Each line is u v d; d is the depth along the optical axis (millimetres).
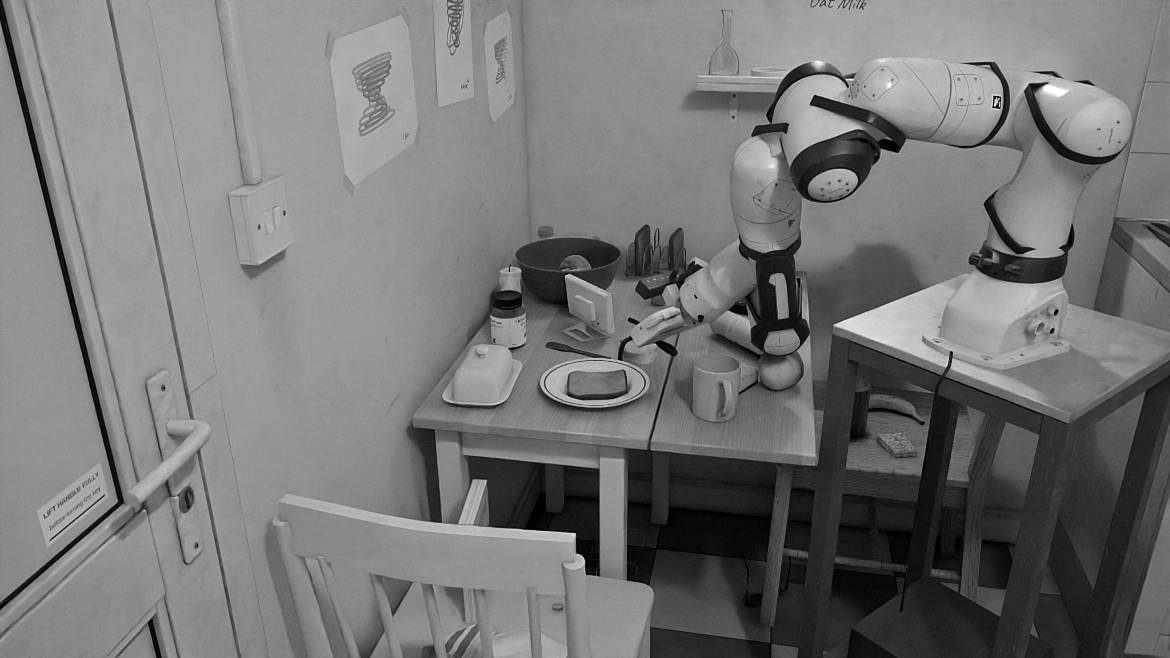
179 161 967
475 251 1979
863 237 2247
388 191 1504
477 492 1548
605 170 2310
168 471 889
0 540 794
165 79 936
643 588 1623
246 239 1075
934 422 1797
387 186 1499
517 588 1085
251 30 1081
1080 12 1968
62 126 805
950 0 2008
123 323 900
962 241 2203
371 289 1466
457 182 1833
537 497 2669
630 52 2186
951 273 2238
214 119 1023
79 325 862
